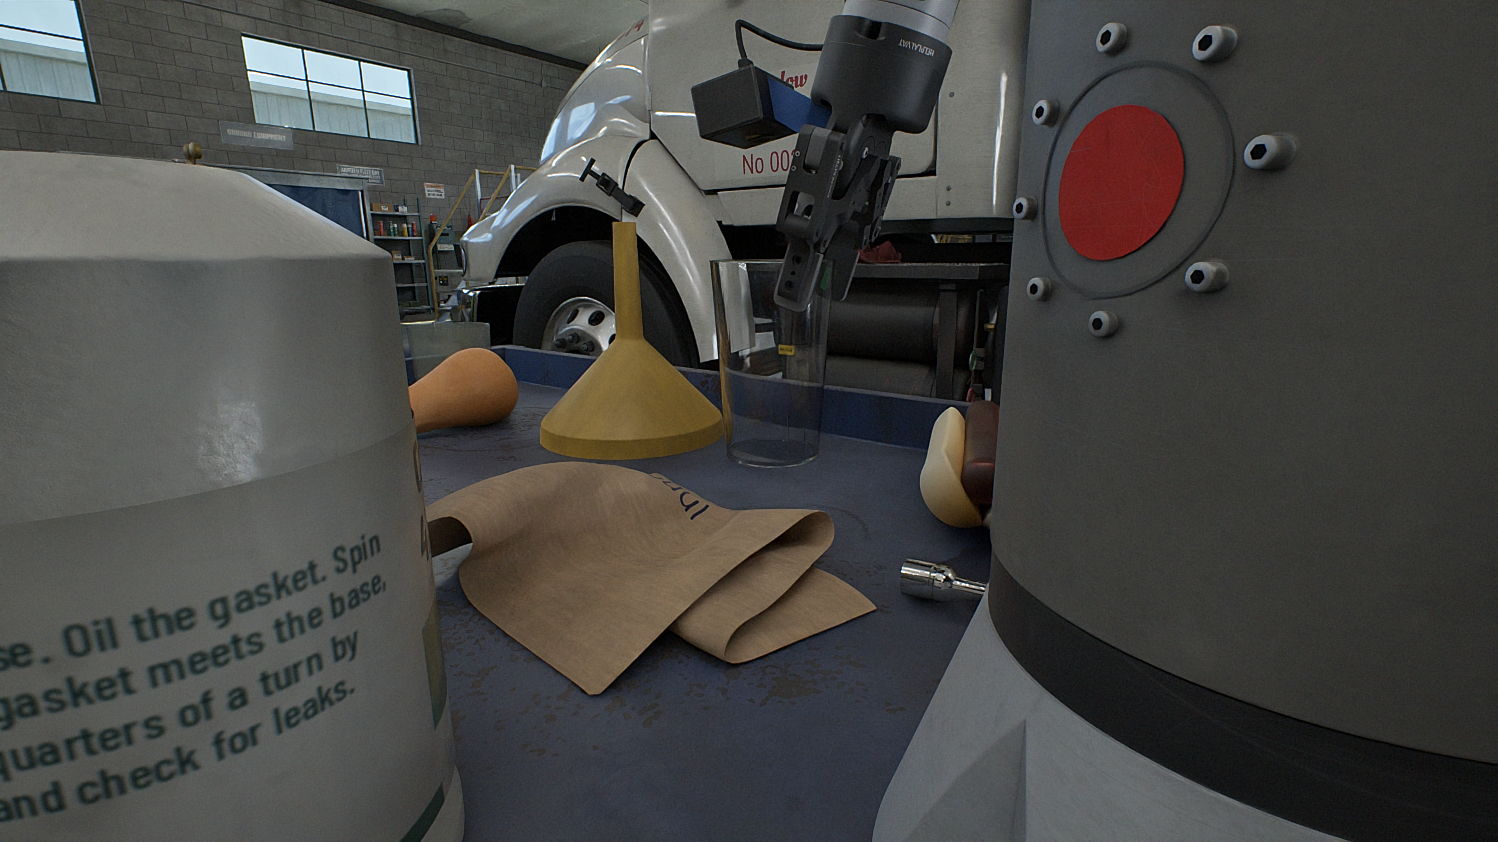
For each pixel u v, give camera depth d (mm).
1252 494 74
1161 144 76
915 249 2596
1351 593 70
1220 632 79
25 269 87
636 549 326
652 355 535
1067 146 90
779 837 172
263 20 9538
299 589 115
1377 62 62
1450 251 62
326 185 7484
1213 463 76
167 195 105
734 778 191
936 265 1838
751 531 291
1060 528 95
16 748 96
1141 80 78
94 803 101
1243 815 80
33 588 93
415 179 11499
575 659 239
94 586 96
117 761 101
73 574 95
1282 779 78
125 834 104
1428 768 71
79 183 99
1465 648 67
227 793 111
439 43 11534
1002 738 107
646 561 311
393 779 137
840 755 200
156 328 96
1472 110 59
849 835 173
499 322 3672
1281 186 68
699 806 182
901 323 1979
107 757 101
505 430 572
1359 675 72
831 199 404
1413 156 62
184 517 101
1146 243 79
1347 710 73
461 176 12144
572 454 496
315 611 118
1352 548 70
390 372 138
